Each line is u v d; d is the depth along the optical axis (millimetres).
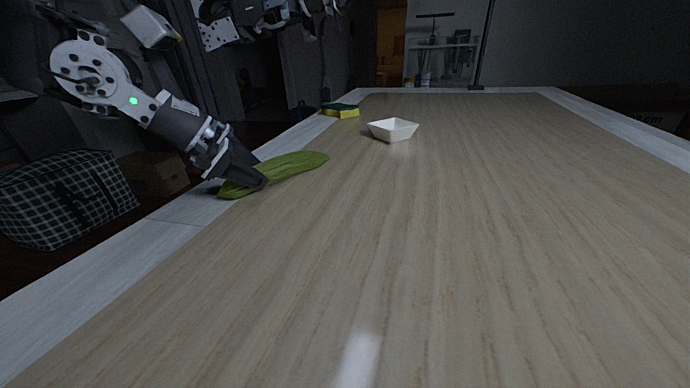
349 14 2998
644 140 521
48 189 1487
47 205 1486
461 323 205
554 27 1460
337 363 183
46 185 1481
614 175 401
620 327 199
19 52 286
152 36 260
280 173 405
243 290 241
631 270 245
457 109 803
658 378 171
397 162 476
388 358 185
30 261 1479
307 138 622
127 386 178
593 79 1534
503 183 394
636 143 510
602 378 171
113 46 284
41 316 231
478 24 1522
